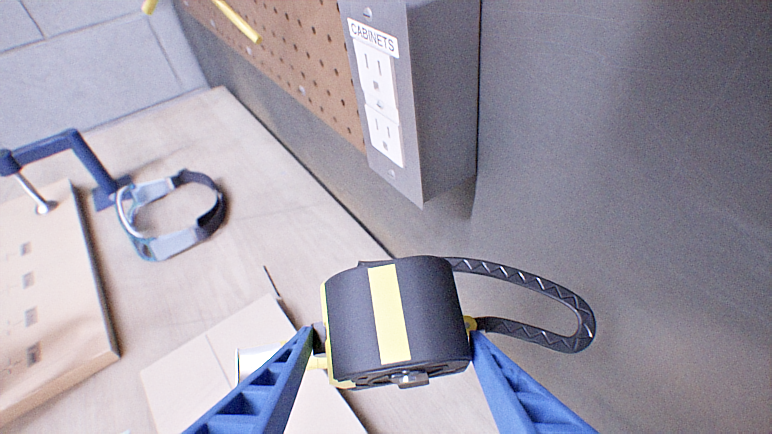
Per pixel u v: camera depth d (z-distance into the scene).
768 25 0.121
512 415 0.116
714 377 0.195
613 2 0.154
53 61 0.939
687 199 0.165
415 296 0.153
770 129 0.132
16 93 0.935
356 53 0.234
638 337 0.223
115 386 0.425
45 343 0.452
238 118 0.798
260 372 0.133
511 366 0.142
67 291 0.503
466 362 0.157
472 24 0.208
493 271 0.216
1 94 0.923
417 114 0.220
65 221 0.604
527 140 0.223
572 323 0.266
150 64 1.040
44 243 0.574
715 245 0.164
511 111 0.223
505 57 0.209
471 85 0.229
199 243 0.560
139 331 0.470
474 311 0.382
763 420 0.184
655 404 0.237
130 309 0.495
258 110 0.757
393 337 0.148
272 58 0.450
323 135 0.510
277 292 0.474
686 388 0.212
